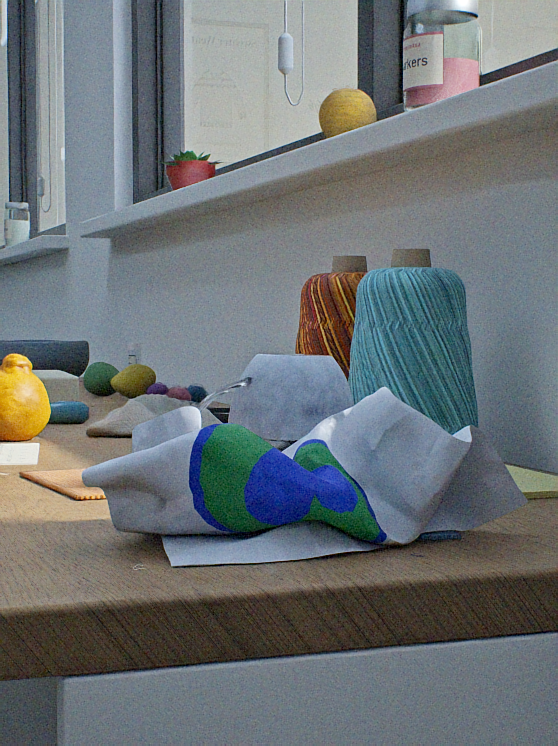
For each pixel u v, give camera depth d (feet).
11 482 3.085
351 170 4.406
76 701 1.792
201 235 6.409
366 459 2.285
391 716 1.950
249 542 2.108
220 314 6.138
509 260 3.613
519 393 3.574
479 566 2.048
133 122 8.161
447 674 1.978
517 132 3.495
